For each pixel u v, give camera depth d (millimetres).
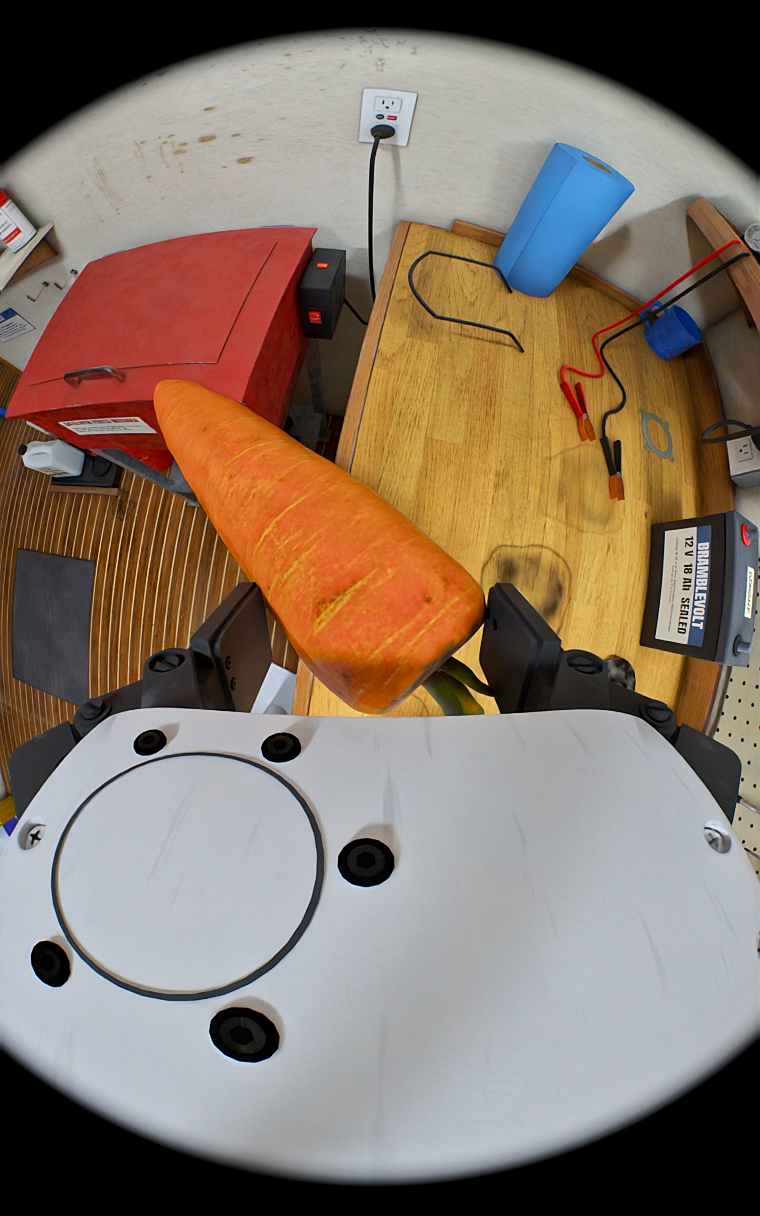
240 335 353
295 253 347
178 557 1222
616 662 407
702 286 236
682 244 180
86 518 1173
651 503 408
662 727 56
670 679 428
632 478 403
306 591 95
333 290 413
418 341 370
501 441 386
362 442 374
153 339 339
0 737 1169
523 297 375
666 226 166
